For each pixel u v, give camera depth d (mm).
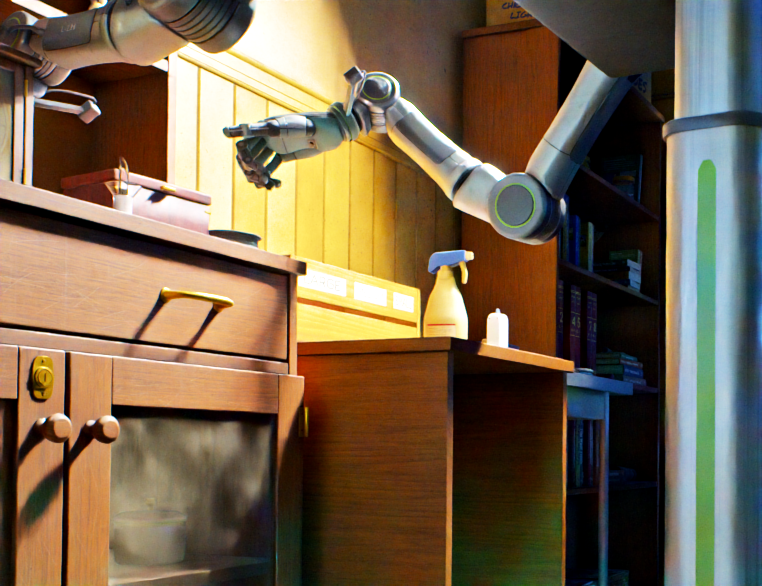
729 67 1116
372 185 2513
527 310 2815
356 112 1668
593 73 1553
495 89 2866
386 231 2570
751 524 1090
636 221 3620
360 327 1862
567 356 2962
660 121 3621
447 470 1538
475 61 2891
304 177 2269
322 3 2348
